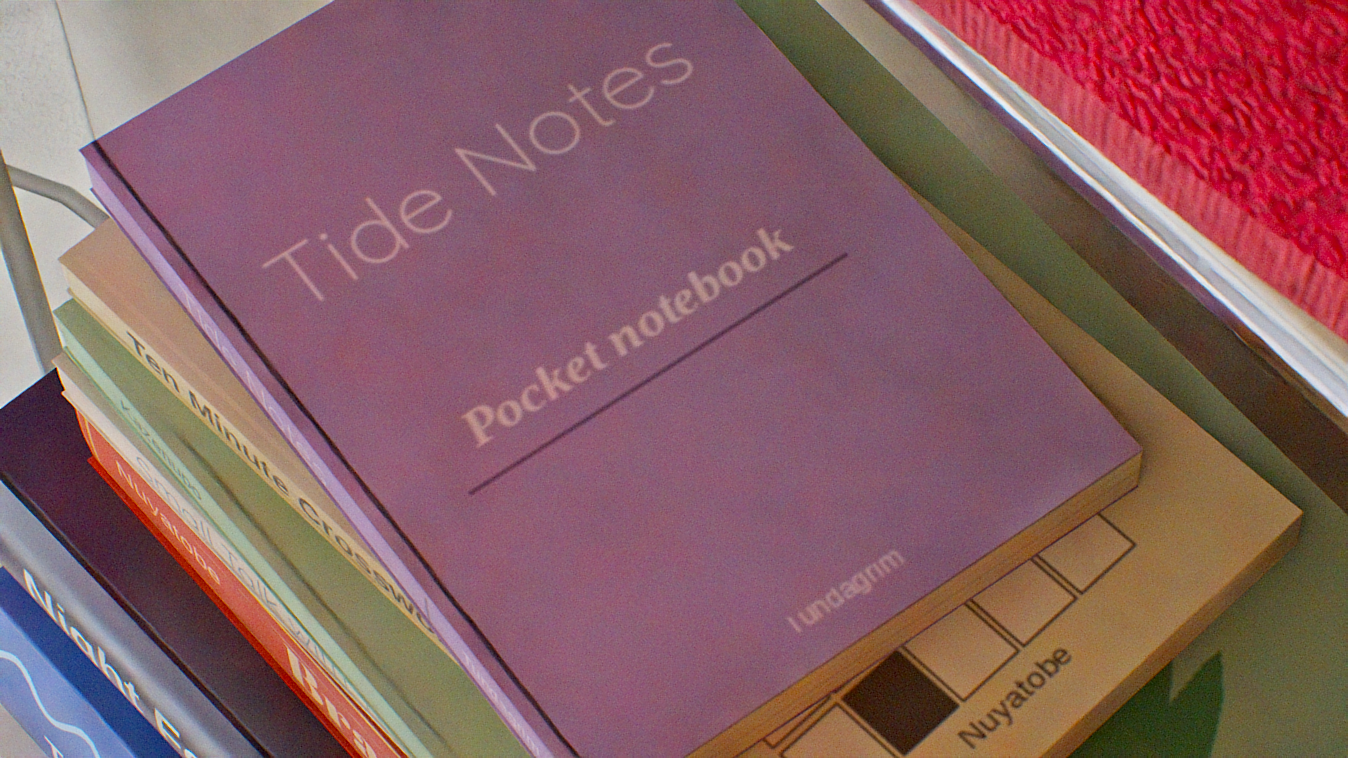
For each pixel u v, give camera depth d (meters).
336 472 0.622
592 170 0.650
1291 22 0.447
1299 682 0.622
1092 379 0.640
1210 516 0.627
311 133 0.656
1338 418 0.519
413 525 0.616
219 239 0.645
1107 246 0.757
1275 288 0.475
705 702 0.599
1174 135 0.476
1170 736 0.618
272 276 0.641
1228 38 0.457
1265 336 0.522
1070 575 0.622
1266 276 0.475
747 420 0.624
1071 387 0.626
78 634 0.707
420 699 0.625
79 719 0.749
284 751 0.677
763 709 0.600
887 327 0.633
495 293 0.638
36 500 0.704
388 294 0.639
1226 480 0.630
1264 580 0.632
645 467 0.621
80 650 0.752
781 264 0.639
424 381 0.630
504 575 0.611
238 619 0.690
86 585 0.697
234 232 0.646
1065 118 0.493
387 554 0.619
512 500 0.618
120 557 0.697
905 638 0.615
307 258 0.643
